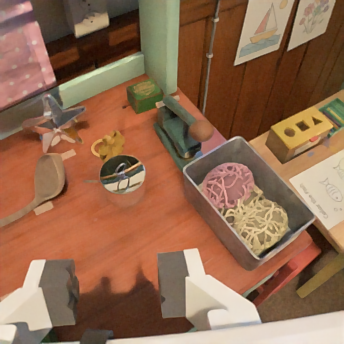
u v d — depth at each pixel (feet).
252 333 0.275
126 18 2.632
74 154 2.415
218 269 2.032
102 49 2.698
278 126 3.772
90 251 2.074
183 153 2.246
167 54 2.357
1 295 1.925
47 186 2.208
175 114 2.352
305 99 5.590
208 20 3.121
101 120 2.565
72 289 0.416
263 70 4.251
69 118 2.264
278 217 2.003
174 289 0.390
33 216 2.178
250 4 3.198
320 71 5.148
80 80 2.498
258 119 5.172
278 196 2.107
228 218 2.084
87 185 2.296
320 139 3.934
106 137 2.231
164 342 0.271
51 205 2.219
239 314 0.326
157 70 2.587
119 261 2.048
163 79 2.574
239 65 3.899
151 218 2.188
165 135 2.446
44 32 2.407
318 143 4.001
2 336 0.303
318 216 3.582
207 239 2.124
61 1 2.302
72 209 2.208
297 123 4.007
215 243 2.112
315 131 3.751
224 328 0.311
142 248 2.090
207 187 2.123
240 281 1.998
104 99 2.668
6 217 2.123
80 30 2.288
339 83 5.930
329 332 0.268
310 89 5.418
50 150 2.393
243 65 3.942
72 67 2.665
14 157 2.397
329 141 4.076
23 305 0.347
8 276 1.983
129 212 2.205
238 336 0.273
